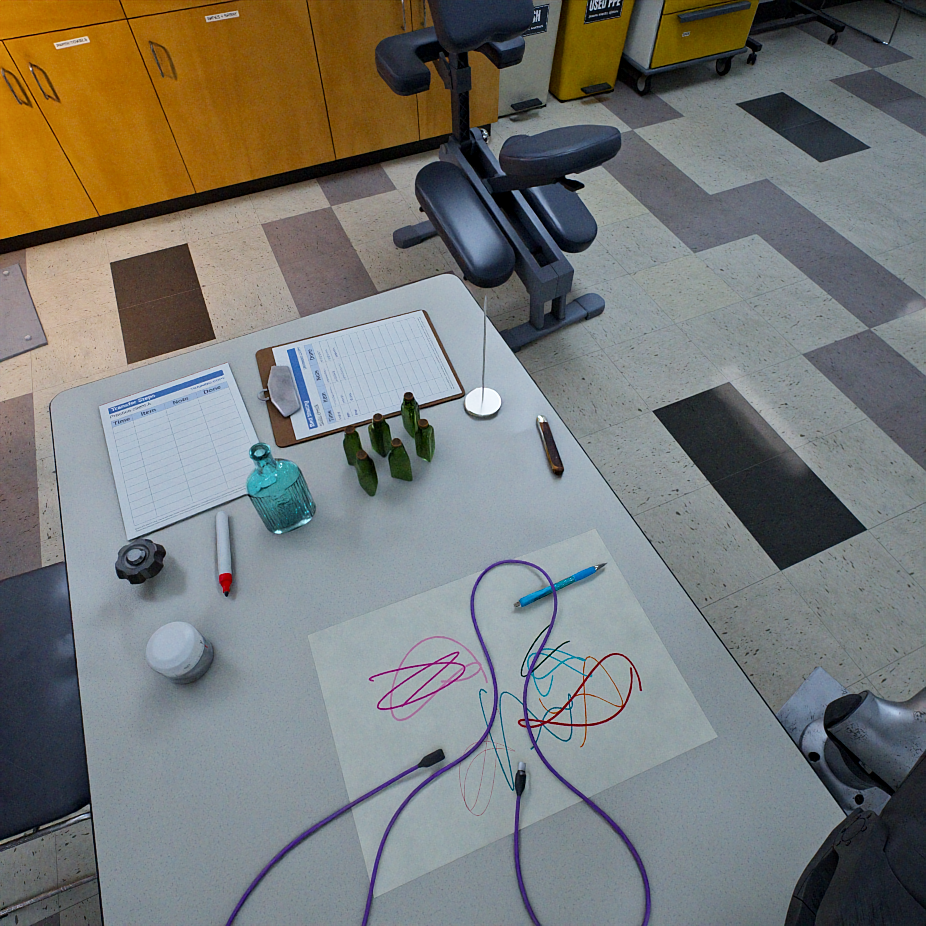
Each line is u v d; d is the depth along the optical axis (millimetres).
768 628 1533
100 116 2152
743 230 2470
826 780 729
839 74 3234
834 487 1768
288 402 989
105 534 867
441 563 836
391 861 641
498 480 912
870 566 1626
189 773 691
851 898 407
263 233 2493
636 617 789
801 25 3593
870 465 1811
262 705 732
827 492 1759
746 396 1969
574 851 645
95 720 724
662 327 2155
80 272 2364
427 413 987
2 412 1964
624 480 1790
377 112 2534
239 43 2156
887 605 1564
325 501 894
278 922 613
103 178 2305
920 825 443
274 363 1050
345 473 922
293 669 756
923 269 2319
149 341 2142
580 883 629
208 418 981
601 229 2484
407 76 1821
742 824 657
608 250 2406
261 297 2269
